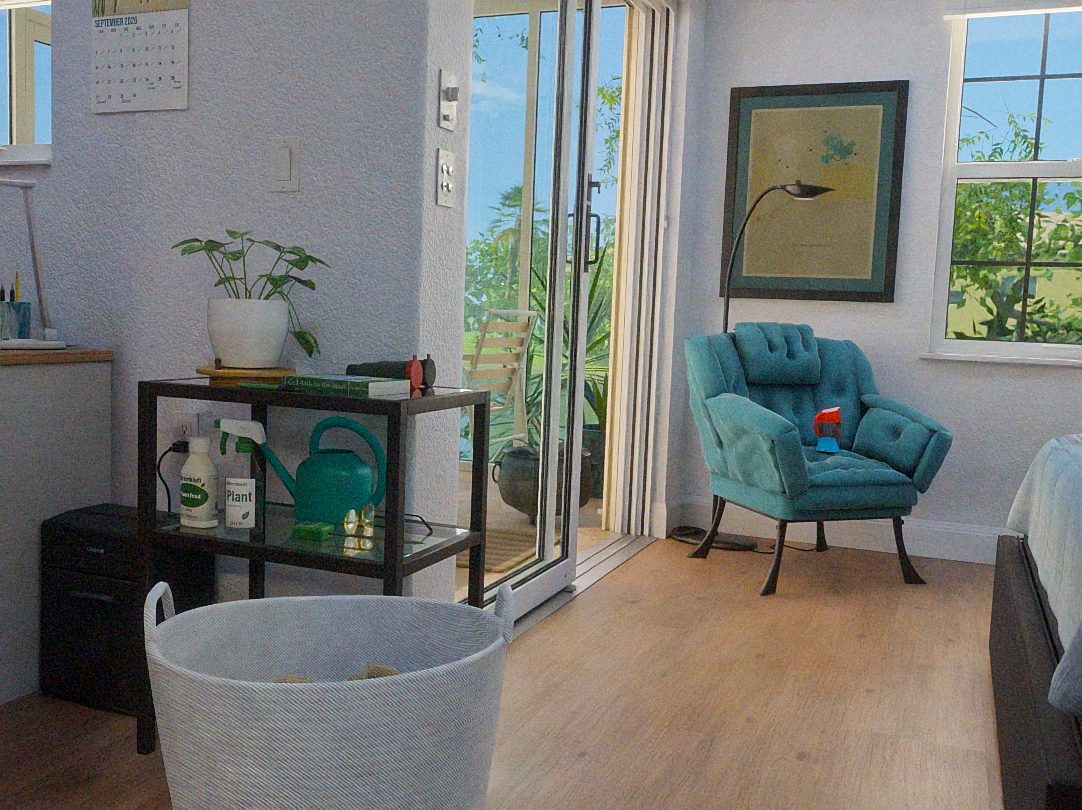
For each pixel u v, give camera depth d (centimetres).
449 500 230.6
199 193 229.4
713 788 193.1
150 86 231.7
